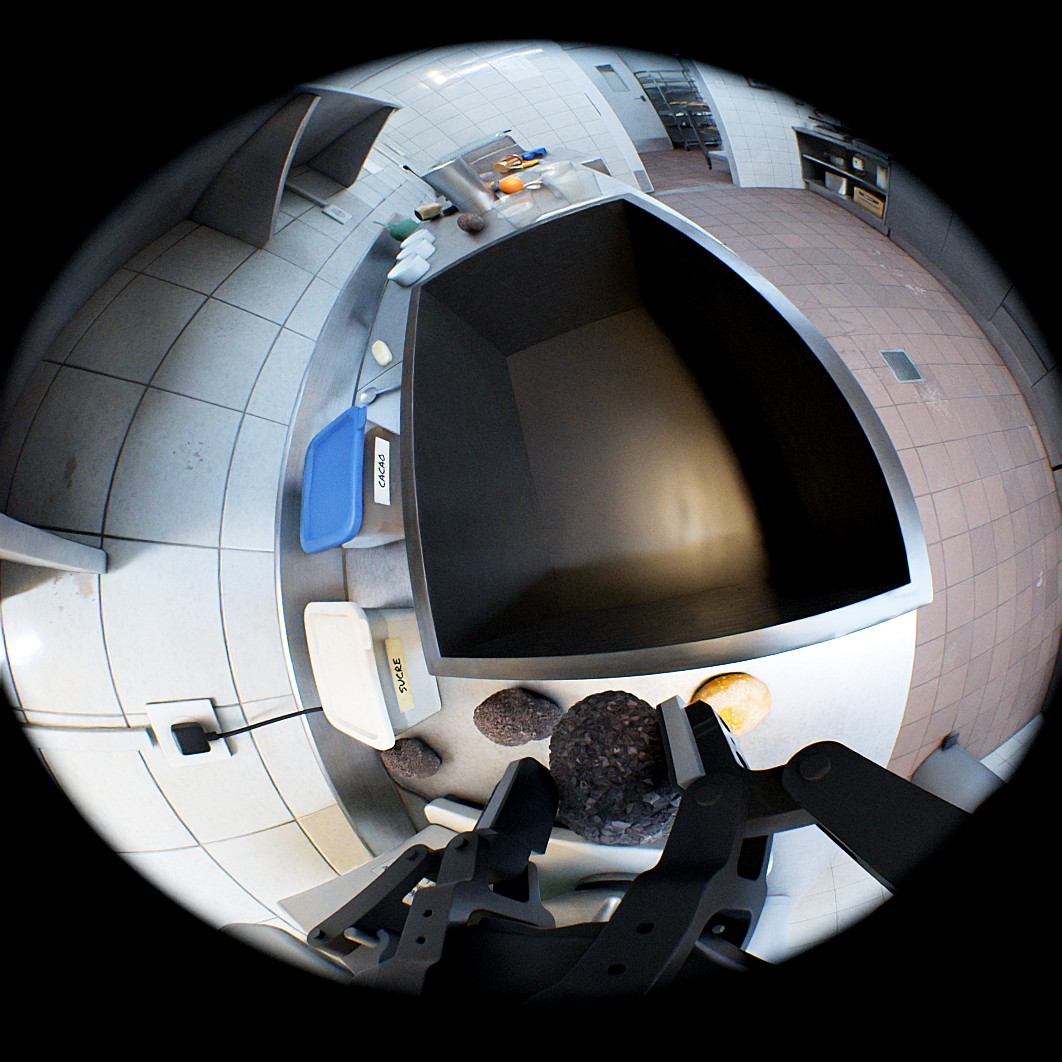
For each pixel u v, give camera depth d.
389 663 0.242
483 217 0.423
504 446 0.225
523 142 0.671
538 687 0.241
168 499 0.193
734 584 0.177
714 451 0.192
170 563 0.187
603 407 0.234
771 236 0.800
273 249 0.256
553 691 0.235
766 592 0.120
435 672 0.117
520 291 0.201
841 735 0.118
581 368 0.247
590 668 0.090
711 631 0.083
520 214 0.364
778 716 0.151
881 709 0.105
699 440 0.198
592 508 0.229
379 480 0.284
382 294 0.514
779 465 0.145
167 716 0.119
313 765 0.243
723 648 0.073
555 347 0.262
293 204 0.238
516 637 0.148
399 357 0.405
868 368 0.669
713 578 0.184
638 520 0.212
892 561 0.056
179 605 0.186
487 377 0.234
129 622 0.125
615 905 0.063
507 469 0.219
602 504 0.226
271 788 0.176
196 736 0.128
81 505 0.087
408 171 0.612
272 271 0.274
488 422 0.214
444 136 0.530
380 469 0.288
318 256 0.355
